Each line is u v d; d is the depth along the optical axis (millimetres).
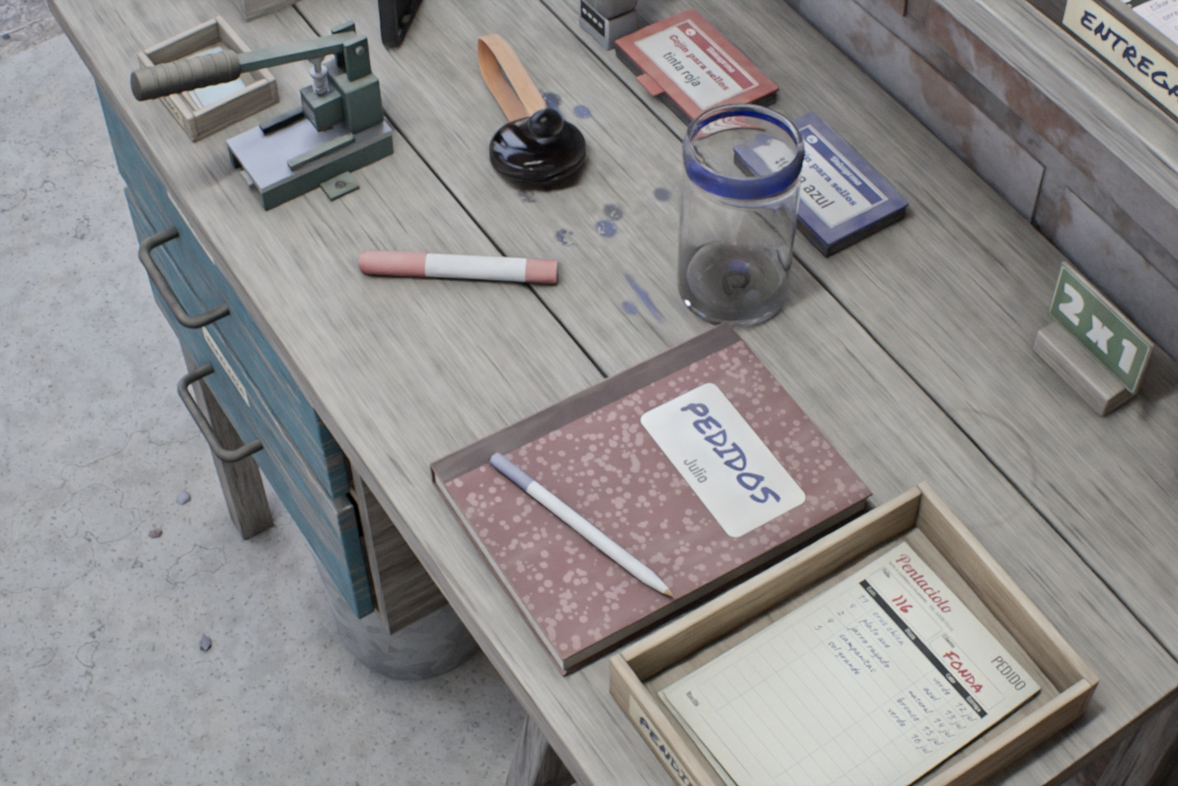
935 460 1092
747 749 957
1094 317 1098
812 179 1222
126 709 1847
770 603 1014
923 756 953
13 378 2132
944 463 1091
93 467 2048
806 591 1027
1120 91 803
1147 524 1061
